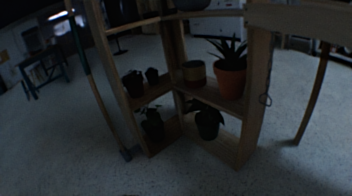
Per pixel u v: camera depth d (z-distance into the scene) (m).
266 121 0.947
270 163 0.690
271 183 0.599
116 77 0.580
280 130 0.855
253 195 0.576
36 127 1.334
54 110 1.605
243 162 0.700
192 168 0.766
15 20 3.278
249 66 0.406
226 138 0.875
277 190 0.561
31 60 1.877
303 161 0.636
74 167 0.842
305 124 0.638
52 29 7.489
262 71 0.464
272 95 1.174
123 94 0.625
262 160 0.717
